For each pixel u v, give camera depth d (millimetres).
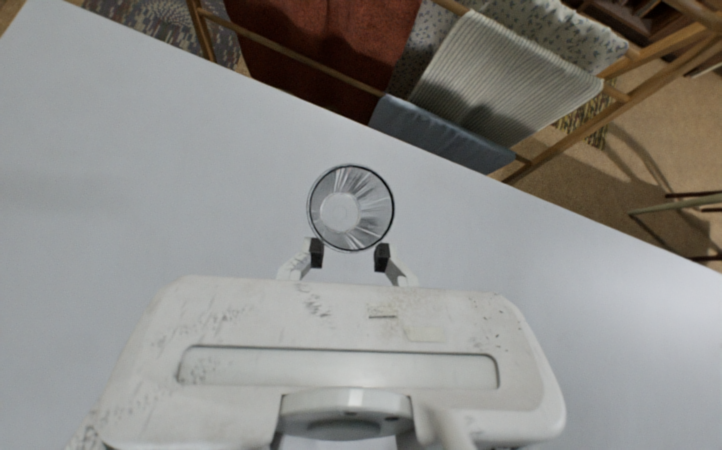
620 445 516
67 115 394
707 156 1739
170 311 118
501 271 511
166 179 411
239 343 111
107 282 378
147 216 399
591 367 525
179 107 429
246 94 454
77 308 367
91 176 391
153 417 89
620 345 546
